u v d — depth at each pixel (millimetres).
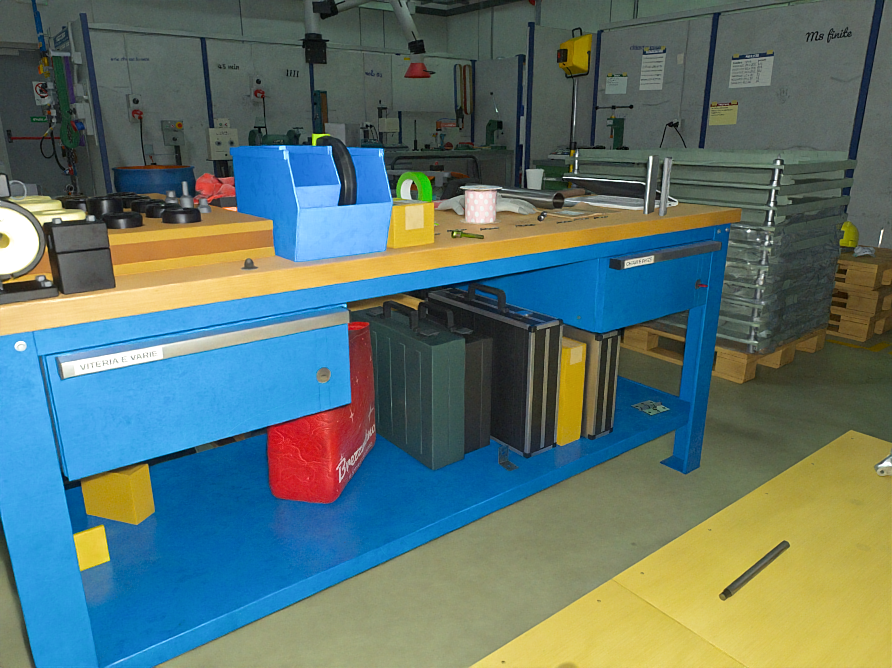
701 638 1315
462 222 1668
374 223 1243
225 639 1481
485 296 2020
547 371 1786
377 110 7017
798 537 1634
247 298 1107
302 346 1191
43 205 1203
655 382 2988
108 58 5398
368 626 1519
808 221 2929
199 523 1528
